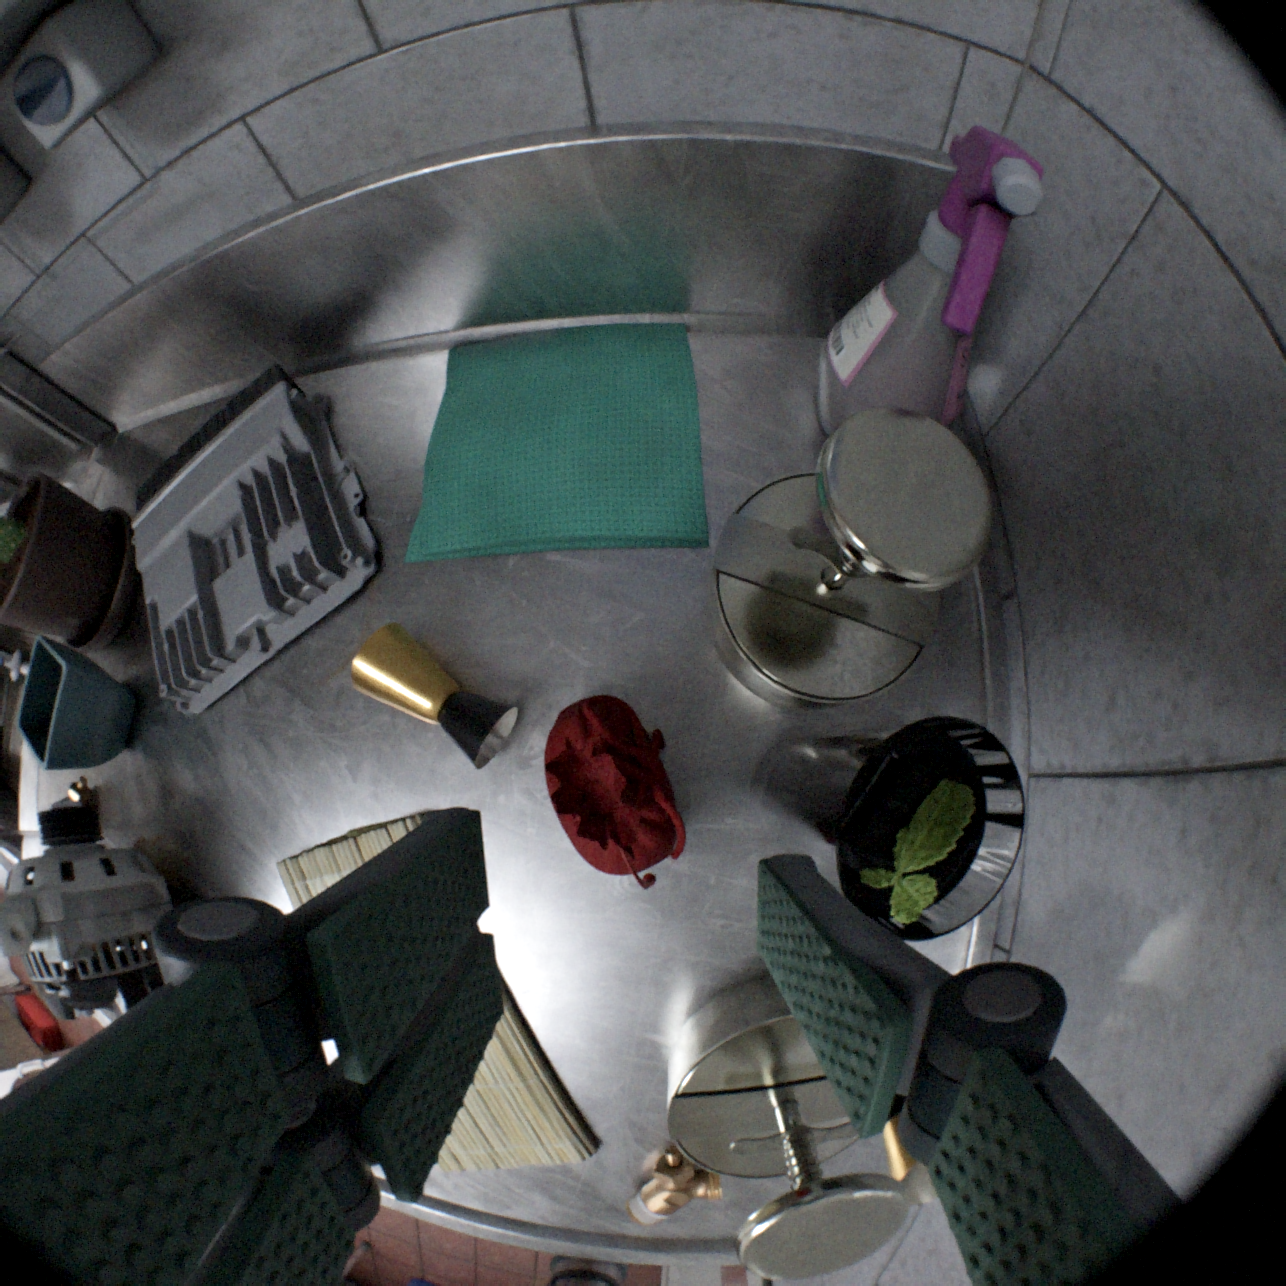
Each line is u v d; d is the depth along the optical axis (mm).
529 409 322
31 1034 914
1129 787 116
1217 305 57
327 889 64
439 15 136
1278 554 51
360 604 310
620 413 310
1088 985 99
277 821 277
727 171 209
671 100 185
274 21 117
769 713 251
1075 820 147
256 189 226
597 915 235
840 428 141
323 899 60
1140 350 105
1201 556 88
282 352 367
